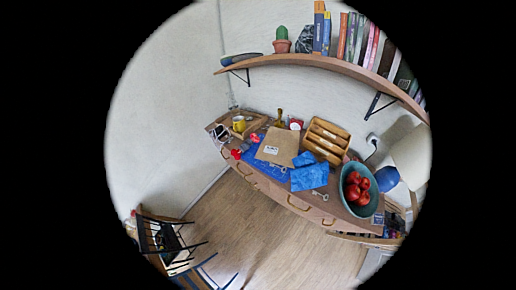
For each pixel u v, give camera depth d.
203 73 0.451
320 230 0.665
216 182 1.164
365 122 0.281
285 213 0.883
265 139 0.535
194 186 0.849
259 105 0.725
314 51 0.147
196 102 0.552
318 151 0.437
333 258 0.350
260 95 0.641
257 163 0.433
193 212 0.799
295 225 0.766
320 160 0.426
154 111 0.265
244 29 0.239
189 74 0.362
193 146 0.707
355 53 0.075
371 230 0.119
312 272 0.290
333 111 0.392
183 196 0.710
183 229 0.575
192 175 0.789
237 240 0.645
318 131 0.457
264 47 0.322
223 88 0.699
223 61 0.361
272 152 0.469
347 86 0.251
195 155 0.761
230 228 0.743
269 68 0.431
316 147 0.431
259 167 0.418
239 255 0.508
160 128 0.355
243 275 0.314
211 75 0.519
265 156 0.454
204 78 0.487
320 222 0.480
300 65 0.324
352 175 0.271
